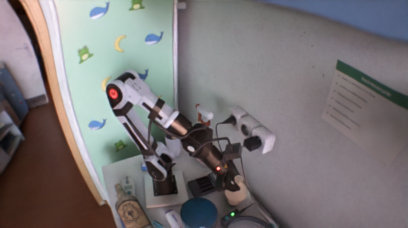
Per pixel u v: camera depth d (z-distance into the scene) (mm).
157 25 841
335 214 450
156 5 786
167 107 554
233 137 832
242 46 646
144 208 664
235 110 717
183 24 975
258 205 706
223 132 892
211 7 732
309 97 475
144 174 797
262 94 625
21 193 1414
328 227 475
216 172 605
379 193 330
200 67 930
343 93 385
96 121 859
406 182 283
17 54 2236
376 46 284
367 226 361
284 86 539
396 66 263
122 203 590
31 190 1452
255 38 584
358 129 367
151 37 852
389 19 76
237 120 704
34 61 2404
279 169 633
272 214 713
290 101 534
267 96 608
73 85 710
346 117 391
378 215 336
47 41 763
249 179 800
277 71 547
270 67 566
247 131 695
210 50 820
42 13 694
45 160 1801
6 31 2078
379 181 328
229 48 708
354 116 371
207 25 790
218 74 814
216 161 585
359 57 326
